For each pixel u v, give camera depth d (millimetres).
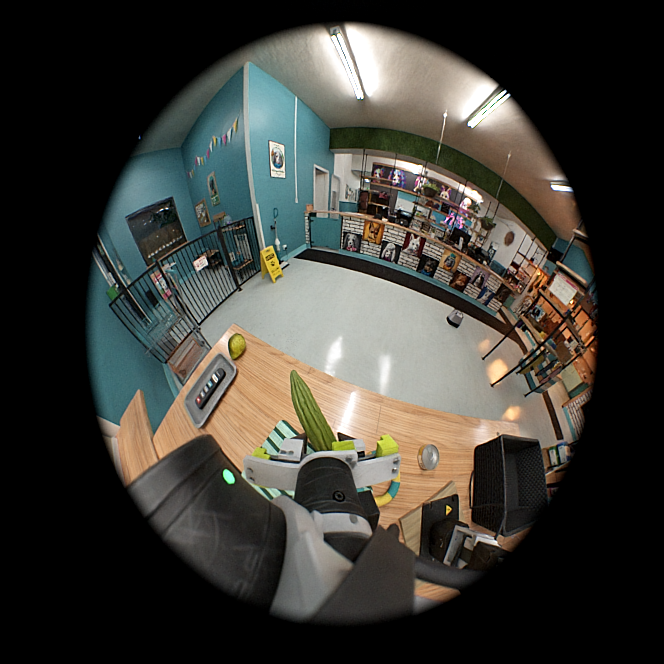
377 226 2547
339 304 1885
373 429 305
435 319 1893
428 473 217
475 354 1459
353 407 343
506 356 1447
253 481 69
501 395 984
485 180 1446
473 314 2205
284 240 2551
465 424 287
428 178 3539
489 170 1220
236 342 366
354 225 2724
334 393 366
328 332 1535
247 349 422
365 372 1247
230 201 1563
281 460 87
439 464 226
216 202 1600
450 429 286
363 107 1190
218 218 1844
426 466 217
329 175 3165
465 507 125
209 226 2074
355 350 1405
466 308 2318
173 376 811
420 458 236
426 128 1260
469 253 2109
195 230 2120
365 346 1449
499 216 3077
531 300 1900
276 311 1690
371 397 364
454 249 2108
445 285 2689
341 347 1416
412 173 3691
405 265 2872
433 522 119
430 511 140
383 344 1486
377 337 1547
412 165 3472
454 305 2299
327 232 3084
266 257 1912
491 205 2798
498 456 133
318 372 404
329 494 53
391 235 2580
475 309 2381
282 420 297
